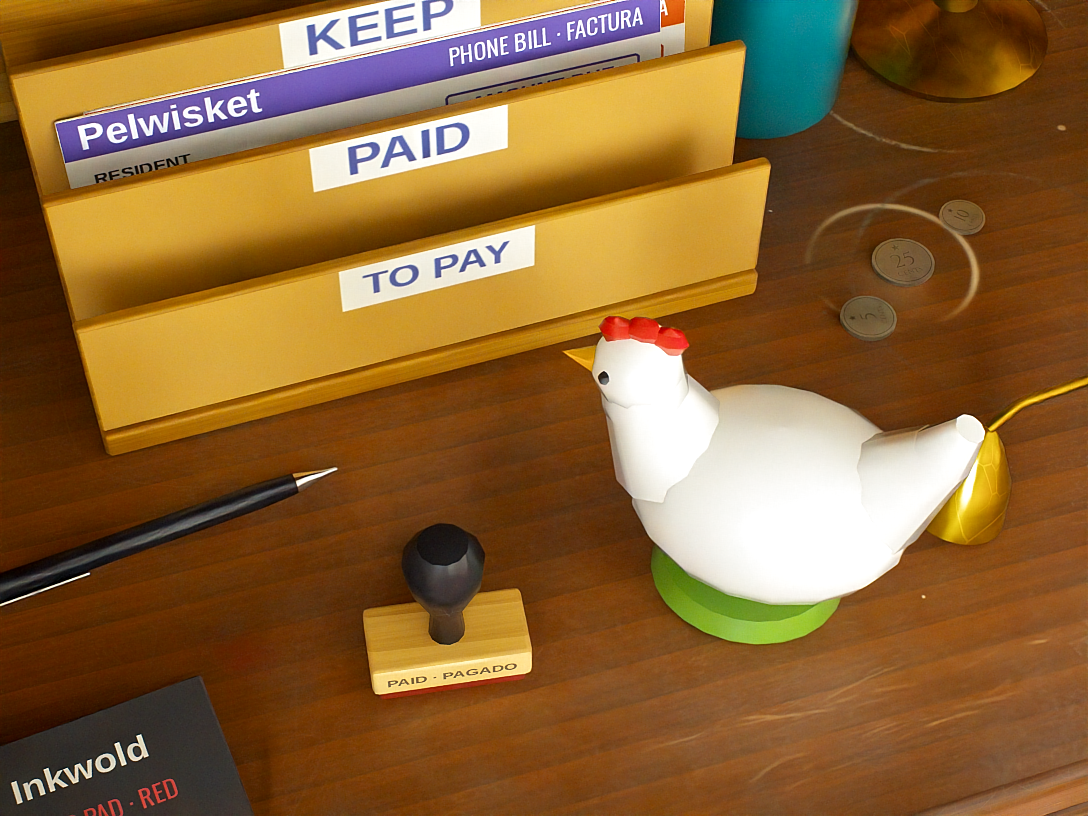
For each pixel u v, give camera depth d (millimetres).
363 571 665
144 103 654
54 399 710
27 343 727
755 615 642
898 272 751
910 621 655
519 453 697
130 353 659
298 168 662
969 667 644
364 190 680
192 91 659
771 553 596
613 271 710
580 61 701
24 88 636
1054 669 644
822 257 758
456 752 622
